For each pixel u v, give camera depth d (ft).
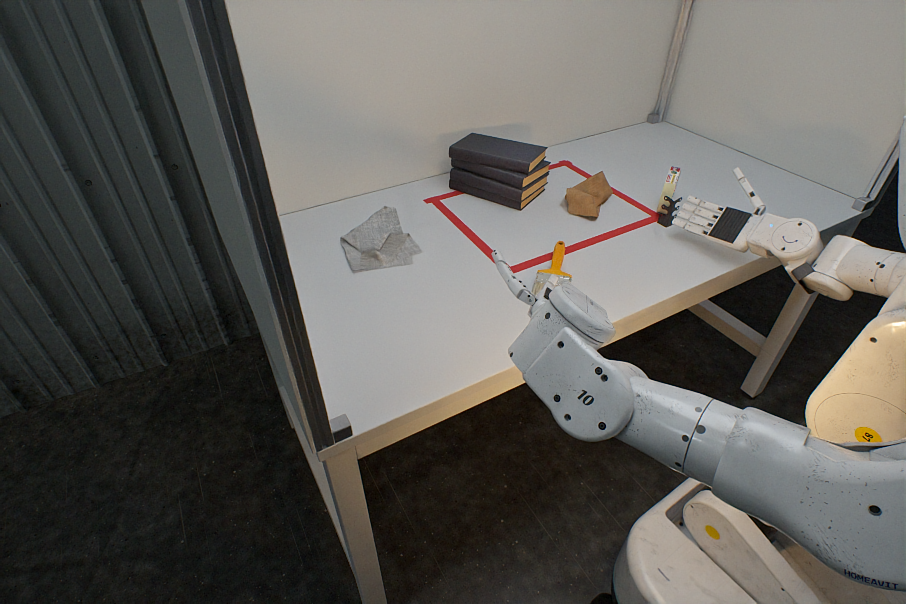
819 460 1.287
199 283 6.062
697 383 6.107
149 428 5.675
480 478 5.169
